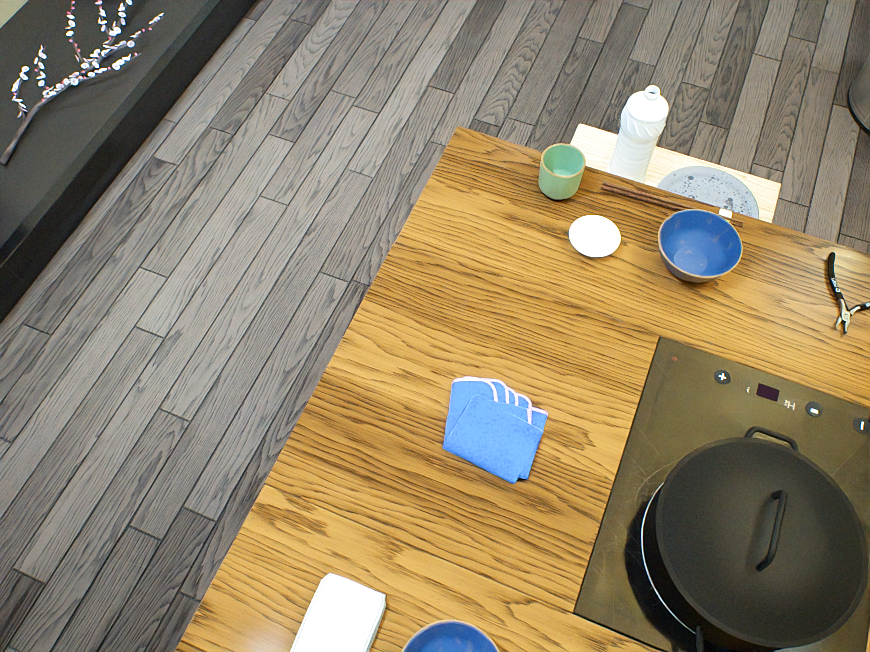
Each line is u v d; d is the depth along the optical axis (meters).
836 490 0.925
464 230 1.217
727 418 1.064
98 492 1.724
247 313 1.949
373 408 1.069
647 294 1.160
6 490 1.726
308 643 0.904
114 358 1.886
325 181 2.156
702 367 1.101
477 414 1.040
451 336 1.125
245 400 1.833
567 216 1.231
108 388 1.847
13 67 2.200
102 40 2.255
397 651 0.918
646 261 1.189
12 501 1.714
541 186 1.226
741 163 2.191
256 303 1.963
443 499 1.007
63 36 2.263
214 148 2.213
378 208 2.110
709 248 1.182
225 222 2.086
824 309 1.149
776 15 2.492
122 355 1.890
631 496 1.010
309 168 2.178
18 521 1.692
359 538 0.983
